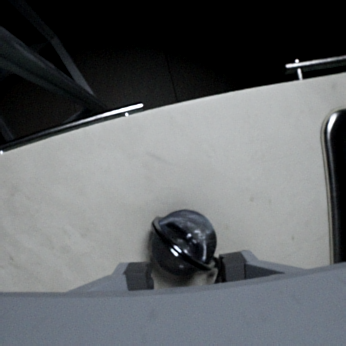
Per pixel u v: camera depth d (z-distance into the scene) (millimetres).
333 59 269
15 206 171
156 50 993
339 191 185
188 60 1011
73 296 56
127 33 972
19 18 920
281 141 178
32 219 173
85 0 931
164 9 965
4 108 978
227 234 187
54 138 165
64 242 178
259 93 171
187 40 995
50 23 934
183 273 143
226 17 991
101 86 1001
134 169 174
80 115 883
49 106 995
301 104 175
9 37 299
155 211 180
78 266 182
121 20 959
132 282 92
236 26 999
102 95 1008
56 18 934
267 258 194
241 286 54
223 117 172
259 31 1009
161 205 179
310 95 174
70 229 177
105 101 1013
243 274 90
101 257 182
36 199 171
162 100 1032
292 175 184
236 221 186
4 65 311
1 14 911
